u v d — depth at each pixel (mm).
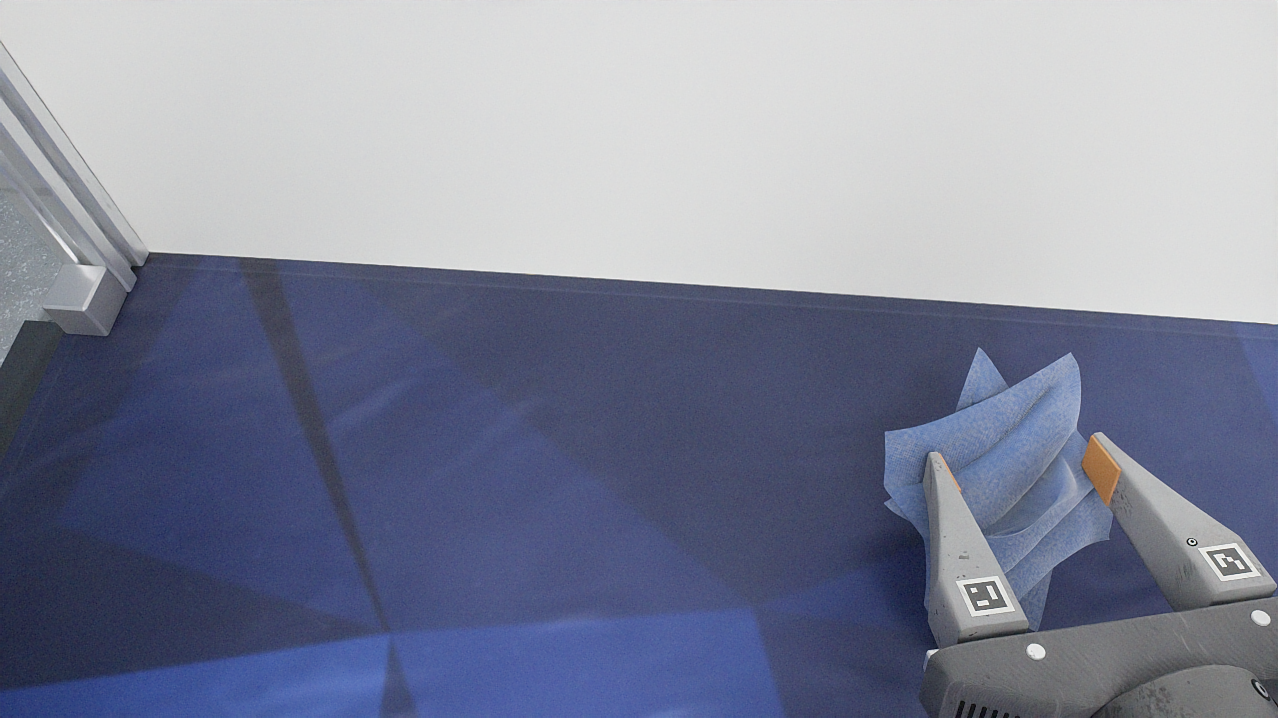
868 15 345
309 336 488
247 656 398
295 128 425
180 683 391
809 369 471
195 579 417
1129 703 255
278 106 414
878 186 423
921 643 396
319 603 410
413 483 441
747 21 353
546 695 387
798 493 435
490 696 387
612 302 496
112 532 429
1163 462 439
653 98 391
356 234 490
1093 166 398
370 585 414
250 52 388
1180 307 477
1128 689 264
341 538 427
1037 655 274
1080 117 376
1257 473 435
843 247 463
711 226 459
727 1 346
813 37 356
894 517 427
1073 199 417
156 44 388
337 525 430
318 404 465
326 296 502
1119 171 399
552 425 457
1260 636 274
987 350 475
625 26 360
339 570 418
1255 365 467
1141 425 450
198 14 372
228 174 457
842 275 482
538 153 426
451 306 496
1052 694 265
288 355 482
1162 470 437
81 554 424
